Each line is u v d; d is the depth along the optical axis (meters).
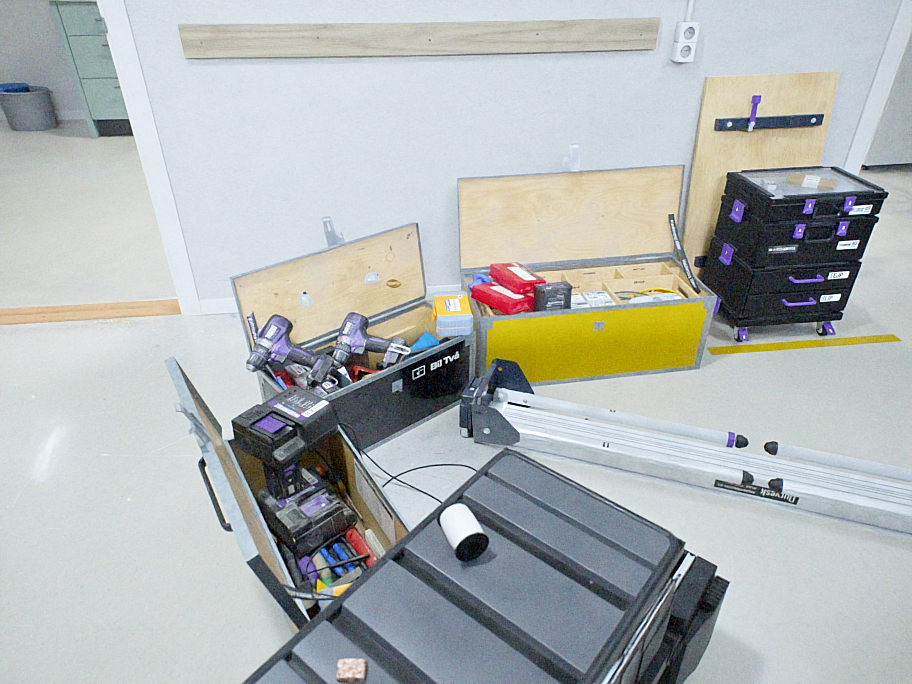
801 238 2.175
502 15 2.143
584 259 2.296
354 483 1.589
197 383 2.169
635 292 2.209
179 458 1.861
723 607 1.454
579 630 0.855
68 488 1.764
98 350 2.341
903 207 3.536
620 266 2.309
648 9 2.194
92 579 1.518
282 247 2.464
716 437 1.796
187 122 2.189
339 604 0.885
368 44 2.116
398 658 0.832
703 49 2.287
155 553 1.579
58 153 4.382
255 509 1.358
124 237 3.202
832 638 1.395
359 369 1.908
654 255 2.337
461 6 2.113
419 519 1.665
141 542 1.607
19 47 4.864
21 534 1.633
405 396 1.886
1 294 2.697
